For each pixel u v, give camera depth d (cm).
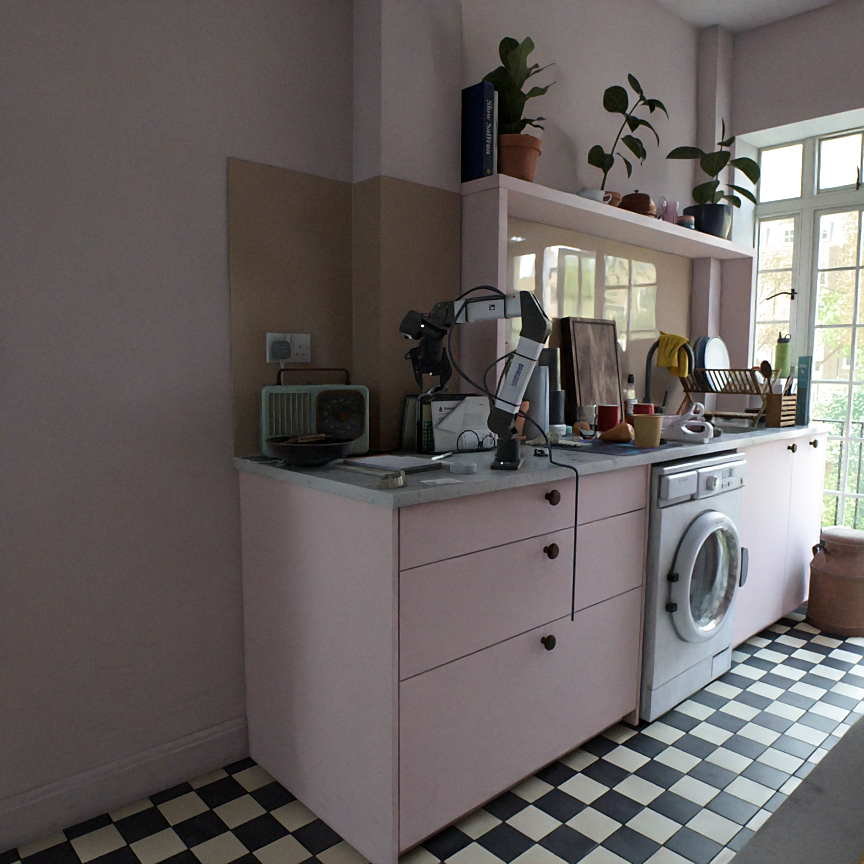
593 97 282.7
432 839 167.3
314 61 198.9
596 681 203.0
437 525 153.0
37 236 154.9
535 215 252.2
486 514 163.6
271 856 160.6
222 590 194.0
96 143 161.5
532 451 211.7
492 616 168.3
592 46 279.5
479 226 219.1
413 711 153.0
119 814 174.6
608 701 208.6
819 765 44.9
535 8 254.4
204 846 163.5
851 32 301.2
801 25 316.5
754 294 342.6
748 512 267.0
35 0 149.7
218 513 191.2
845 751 46.5
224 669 196.4
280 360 196.7
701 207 311.8
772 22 325.8
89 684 171.1
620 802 181.8
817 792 42.0
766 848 37.0
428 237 215.4
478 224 219.4
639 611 216.3
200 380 184.4
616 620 207.5
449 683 160.1
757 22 326.3
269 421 186.3
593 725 204.1
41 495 160.3
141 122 168.0
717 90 333.6
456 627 160.0
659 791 186.5
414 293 213.5
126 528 174.4
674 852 162.4
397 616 147.3
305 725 176.7
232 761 199.0
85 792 171.1
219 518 191.6
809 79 316.1
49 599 163.2
